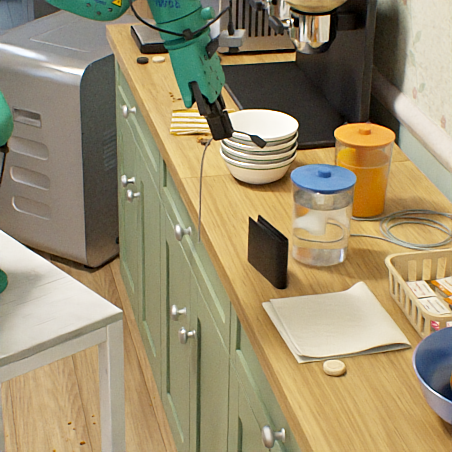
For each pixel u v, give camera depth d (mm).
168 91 2798
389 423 1615
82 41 3694
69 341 1925
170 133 2554
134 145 3074
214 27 3049
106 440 2078
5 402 3148
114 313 1969
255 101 2699
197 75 1800
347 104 2579
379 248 2084
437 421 1621
